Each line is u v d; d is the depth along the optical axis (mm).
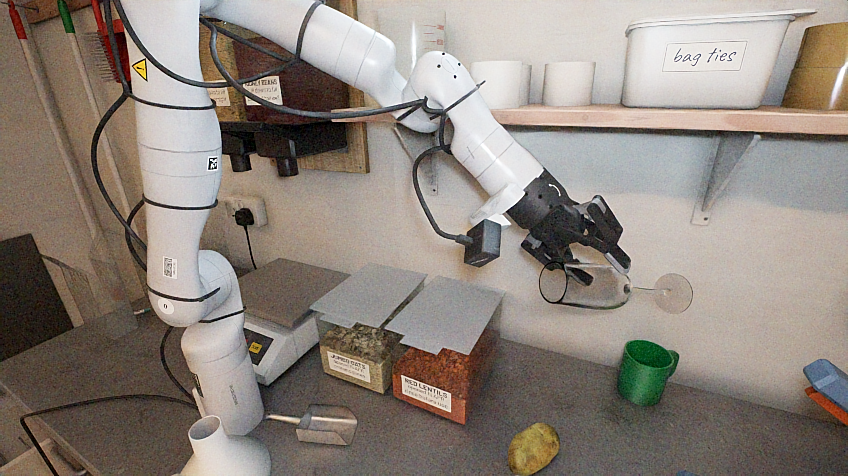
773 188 560
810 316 595
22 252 1470
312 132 747
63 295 1622
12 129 1394
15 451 1428
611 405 670
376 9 744
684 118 408
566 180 698
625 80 502
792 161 538
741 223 595
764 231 585
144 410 680
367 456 588
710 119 397
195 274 488
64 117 1506
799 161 534
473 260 406
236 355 585
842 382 321
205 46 716
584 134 656
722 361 684
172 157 416
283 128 701
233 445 537
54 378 761
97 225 1705
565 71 541
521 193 403
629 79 470
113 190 1528
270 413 637
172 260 471
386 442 612
